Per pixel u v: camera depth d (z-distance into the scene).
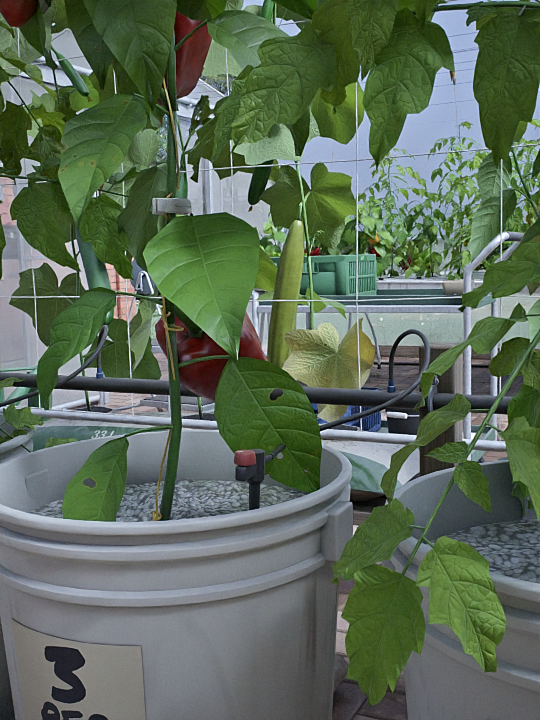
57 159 0.782
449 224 4.851
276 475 0.653
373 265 3.326
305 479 0.664
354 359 1.462
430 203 5.110
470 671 0.461
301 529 0.580
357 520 1.446
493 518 0.665
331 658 0.657
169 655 0.557
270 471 0.651
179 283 0.553
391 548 0.399
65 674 0.573
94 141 0.589
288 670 0.599
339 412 1.474
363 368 1.440
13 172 0.767
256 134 0.523
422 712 0.513
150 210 0.742
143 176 0.691
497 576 0.434
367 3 0.485
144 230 0.754
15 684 0.625
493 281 0.473
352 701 1.713
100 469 0.626
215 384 0.683
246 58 0.596
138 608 0.550
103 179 0.561
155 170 0.689
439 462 0.786
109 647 0.557
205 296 0.546
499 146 0.497
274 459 0.649
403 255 5.885
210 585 0.554
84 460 0.785
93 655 0.561
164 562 0.544
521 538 0.624
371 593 0.404
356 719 1.643
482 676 0.454
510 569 0.561
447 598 0.386
